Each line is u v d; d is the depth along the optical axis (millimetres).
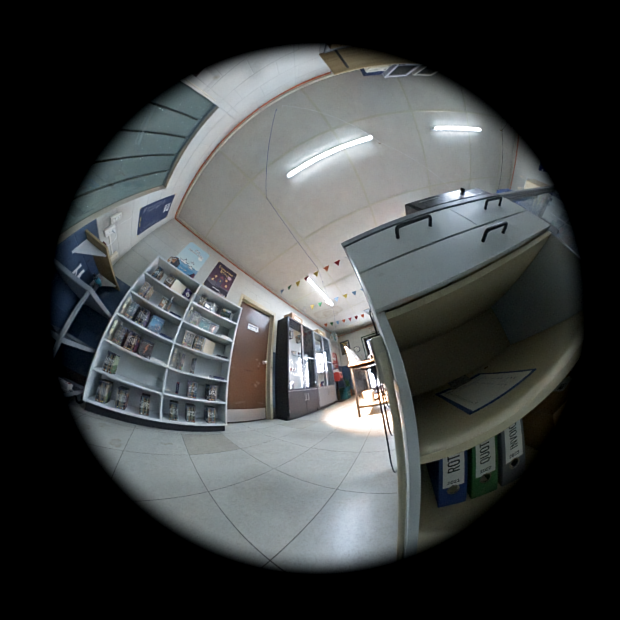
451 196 196
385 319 210
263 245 1863
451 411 143
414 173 872
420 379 451
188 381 750
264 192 1174
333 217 1601
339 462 413
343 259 2282
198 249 1359
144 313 501
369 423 986
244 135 454
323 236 1864
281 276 2488
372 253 273
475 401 106
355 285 2921
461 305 210
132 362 336
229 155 615
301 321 2918
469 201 143
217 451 367
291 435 894
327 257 2221
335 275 2612
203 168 603
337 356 4746
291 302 3231
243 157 701
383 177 1039
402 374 153
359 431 841
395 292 202
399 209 1423
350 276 2667
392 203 1357
